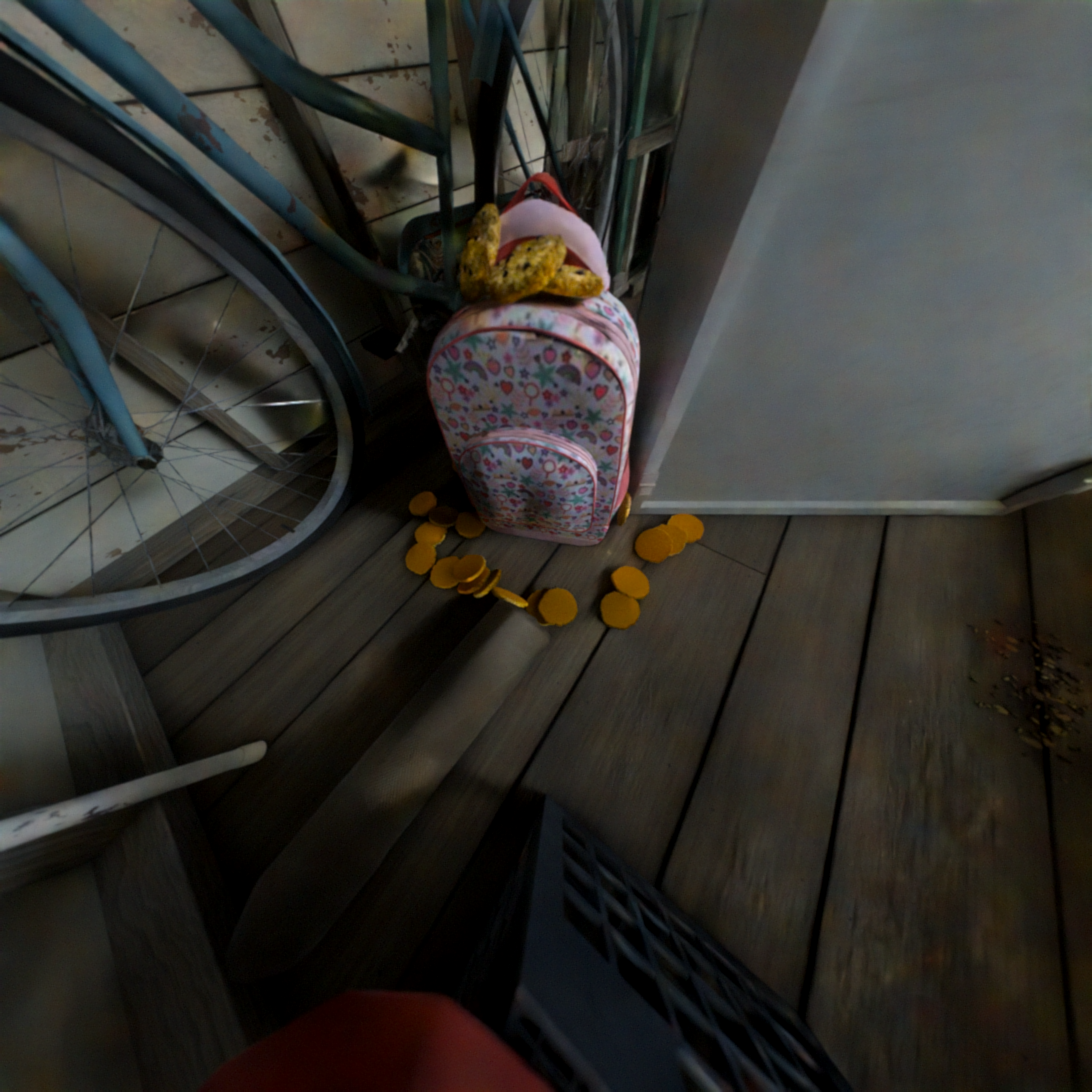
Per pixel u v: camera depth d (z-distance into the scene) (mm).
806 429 407
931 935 300
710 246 271
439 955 324
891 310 279
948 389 343
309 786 418
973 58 169
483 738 428
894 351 311
